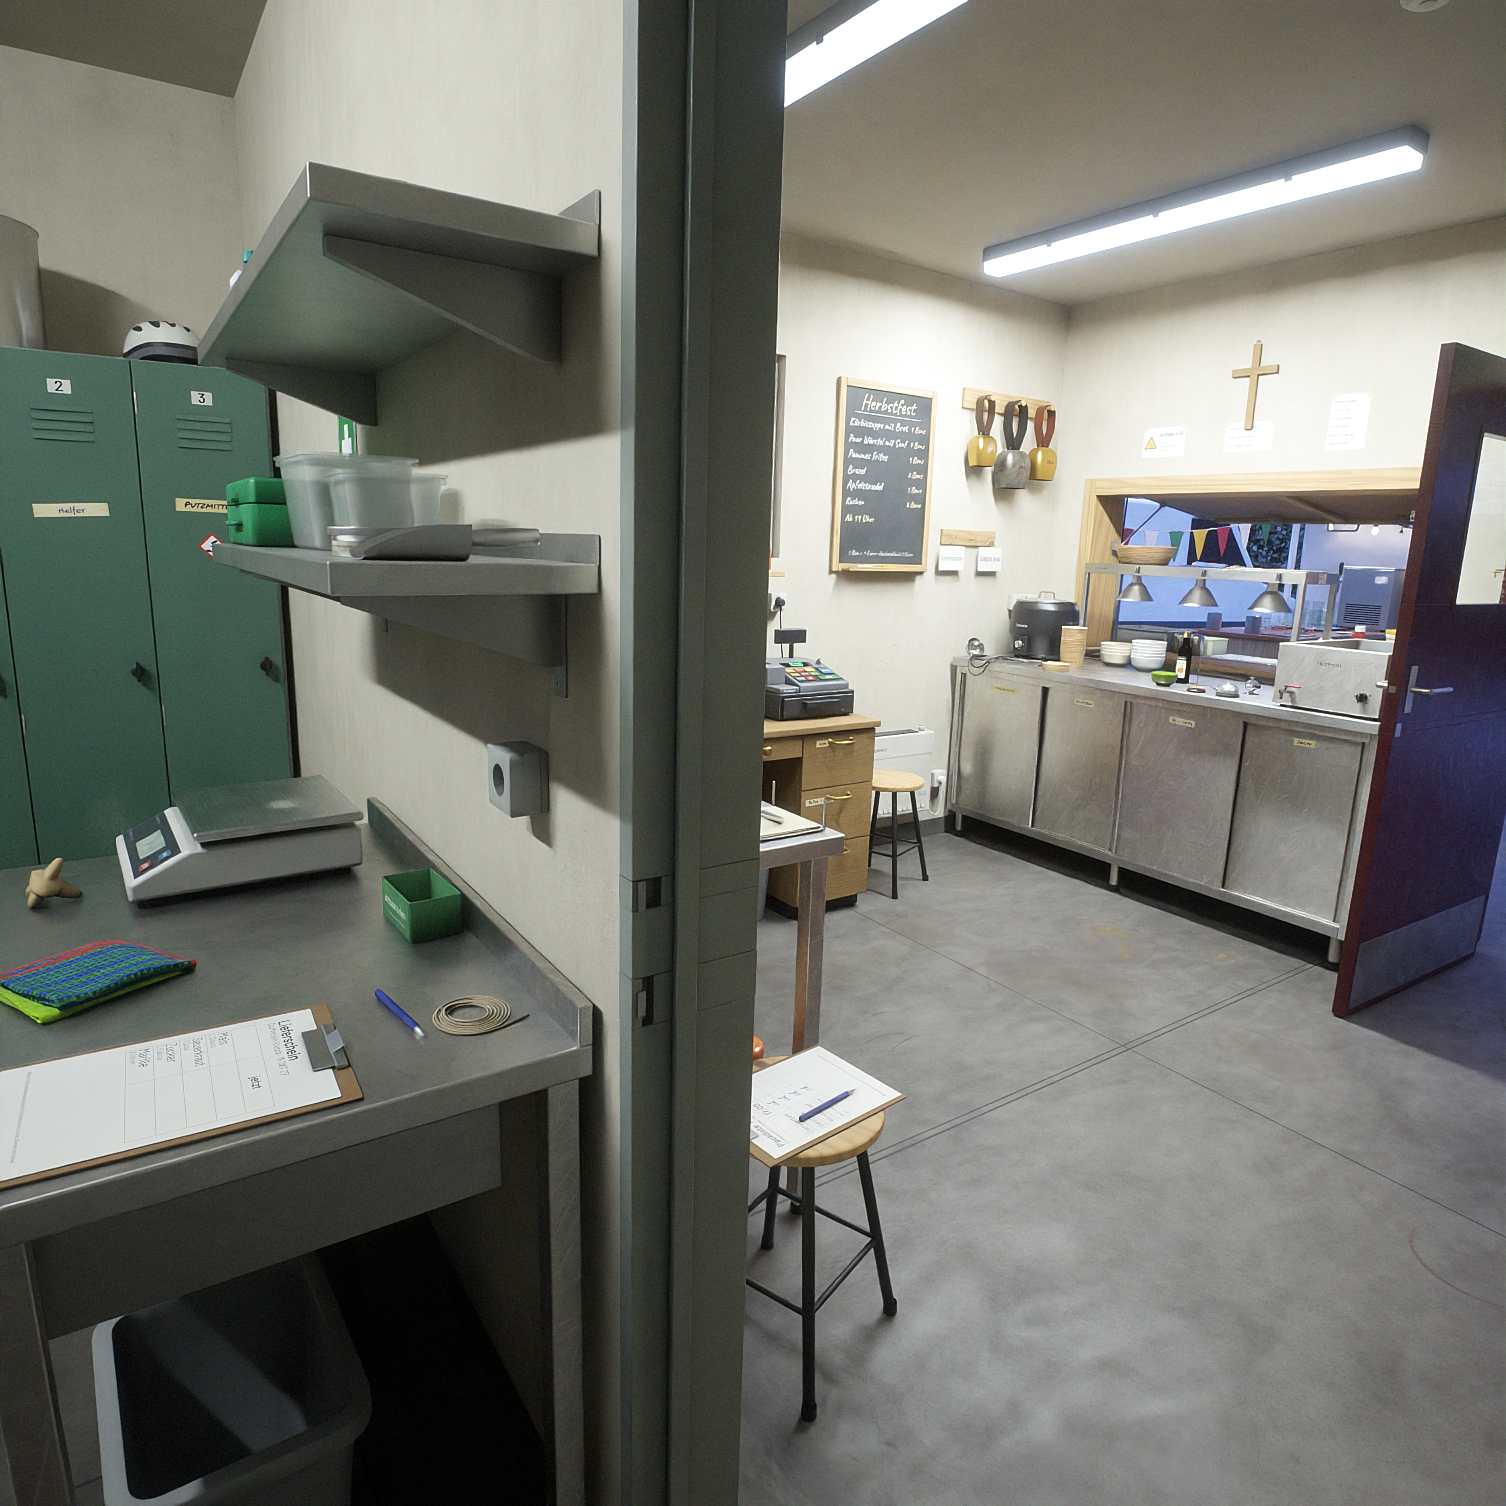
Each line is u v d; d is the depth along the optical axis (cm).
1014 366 455.7
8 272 218.4
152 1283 94.5
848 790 367.0
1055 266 403.9
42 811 232.6
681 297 88.3
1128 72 237.4
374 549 88.8
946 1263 192.4
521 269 96.2
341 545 98.2
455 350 128.3
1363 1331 177.0
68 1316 90.7
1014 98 254.0
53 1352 163.0
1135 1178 220.5
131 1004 112.8
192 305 270.2
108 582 231.5
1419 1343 174.3
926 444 432.3
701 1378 116.4
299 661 252.9
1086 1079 262.1
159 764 245.0
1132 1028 291.2
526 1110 132.9
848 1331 174.8
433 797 156.9
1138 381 442.3
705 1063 107.3
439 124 125.9
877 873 423.7
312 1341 133.5
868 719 367.9
